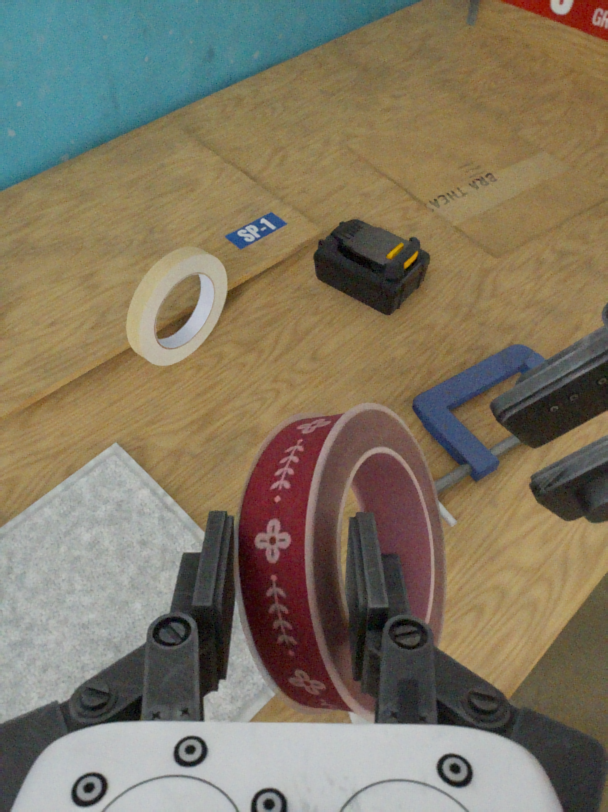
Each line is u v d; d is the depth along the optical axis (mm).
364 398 631
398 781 115
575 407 200
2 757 135
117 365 653
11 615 496
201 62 956
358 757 120
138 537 536
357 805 111
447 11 1161
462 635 495
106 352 636
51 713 145
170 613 161
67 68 818
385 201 819
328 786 114
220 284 641
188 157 837
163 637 155
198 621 163
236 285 705
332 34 1112
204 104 957
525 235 775
